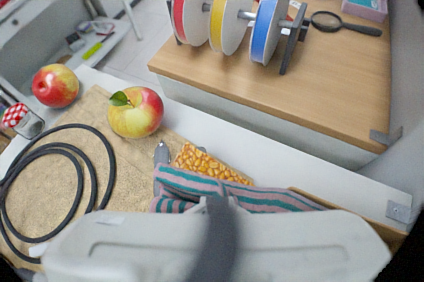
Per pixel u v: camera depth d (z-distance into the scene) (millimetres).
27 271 102
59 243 106
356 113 390
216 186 196
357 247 99
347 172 257
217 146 301
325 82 438
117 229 133
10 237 254
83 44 1774
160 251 115
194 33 478
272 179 267
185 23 430
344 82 432
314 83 440
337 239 109
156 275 93
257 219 138
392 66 439
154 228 134
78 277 85
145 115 272
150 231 131
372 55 463
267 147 291
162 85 586
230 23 417
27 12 1053
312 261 98
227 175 243
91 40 1814
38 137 334
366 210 229
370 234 107
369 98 403
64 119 357
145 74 1721
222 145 300
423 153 238
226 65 498
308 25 503
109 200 273
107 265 88
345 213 133
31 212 273
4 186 287
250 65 489
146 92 286
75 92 361
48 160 316
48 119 367
